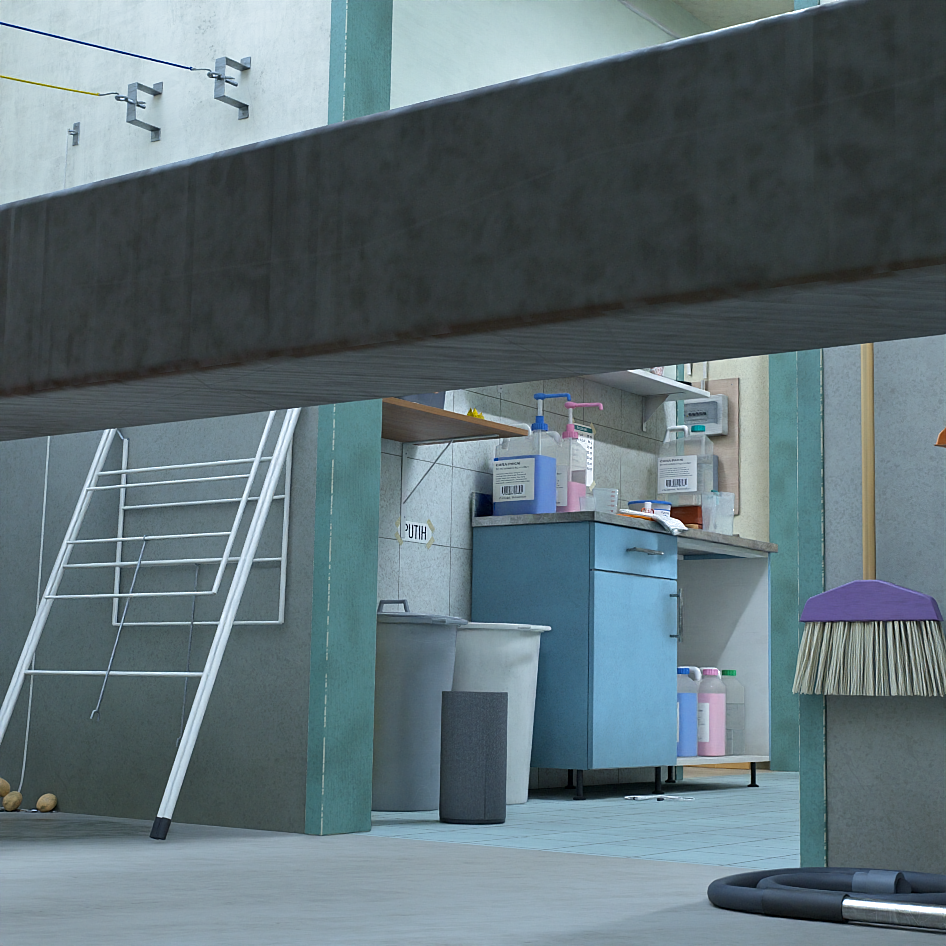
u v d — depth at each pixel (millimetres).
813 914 2333
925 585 2829
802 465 2982
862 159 164
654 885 2741
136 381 226
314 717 3592
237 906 2376
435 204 196
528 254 187
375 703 4308
